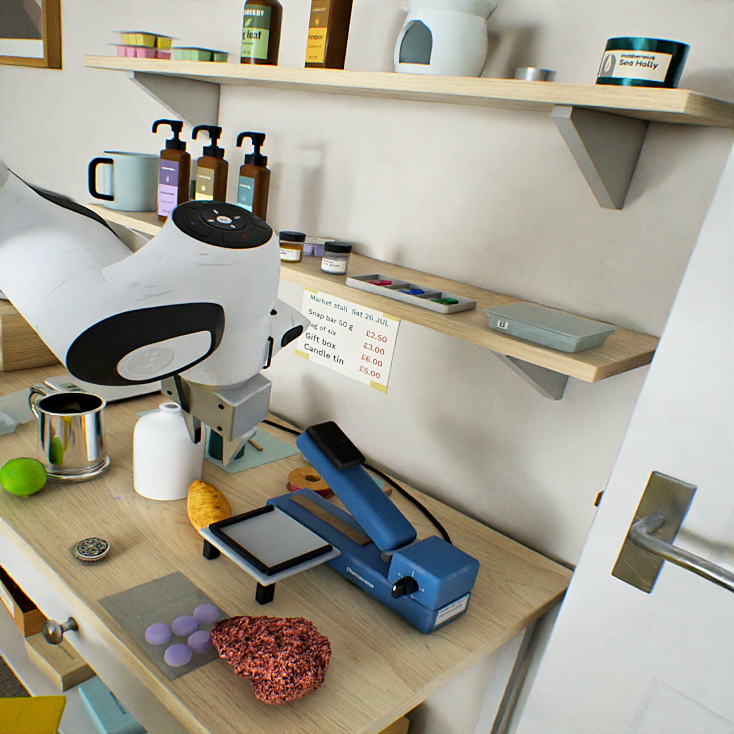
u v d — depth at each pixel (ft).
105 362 1.567
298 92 3.630
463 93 2.287
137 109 4.655
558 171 2.771
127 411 4.079
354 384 3.826
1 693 4.849
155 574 2.714
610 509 2.382
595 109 2.166
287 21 3.573
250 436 2.319
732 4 2.253
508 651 3.215
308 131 3.643
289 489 3.430
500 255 3.032
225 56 3.345
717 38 2.302
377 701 2.241
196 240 1.580
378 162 3.375
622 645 2.467
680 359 2.113
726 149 2.355
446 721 3.921
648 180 2.547
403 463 3.706
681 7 2.353
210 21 3.971
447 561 2.548
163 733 2.379
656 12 2.408
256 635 2.239
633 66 1.969
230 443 2.400
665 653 2.361
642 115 2.187
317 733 2.099
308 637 2.163
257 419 2.282
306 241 3.375
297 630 2.205
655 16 2.413
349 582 2.803
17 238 1.642
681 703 2.386
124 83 4.692
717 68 2.321
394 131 3.270
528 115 2.805
